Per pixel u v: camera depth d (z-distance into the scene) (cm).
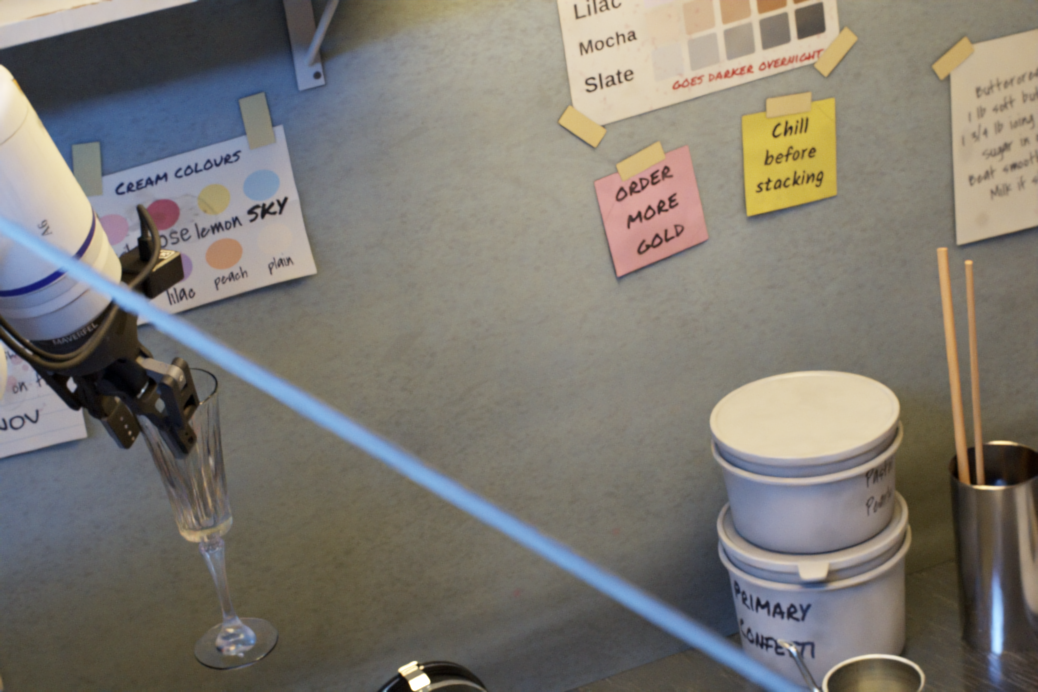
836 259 264.1
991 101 264.4
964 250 269.7
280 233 239.2
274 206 237.9
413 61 238.8
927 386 273.9
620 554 266.3
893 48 258.1
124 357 192.7
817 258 263.1
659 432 263.0
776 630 250.8
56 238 182.5
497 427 255.6
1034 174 269.5
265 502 248.6
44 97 226.7
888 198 263.9
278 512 249.5
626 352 258.3
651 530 266.8
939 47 260.1
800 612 248.5
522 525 62.6
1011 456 253.6
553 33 243.3
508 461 257.4
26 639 243.9
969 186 266.9
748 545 250.1
